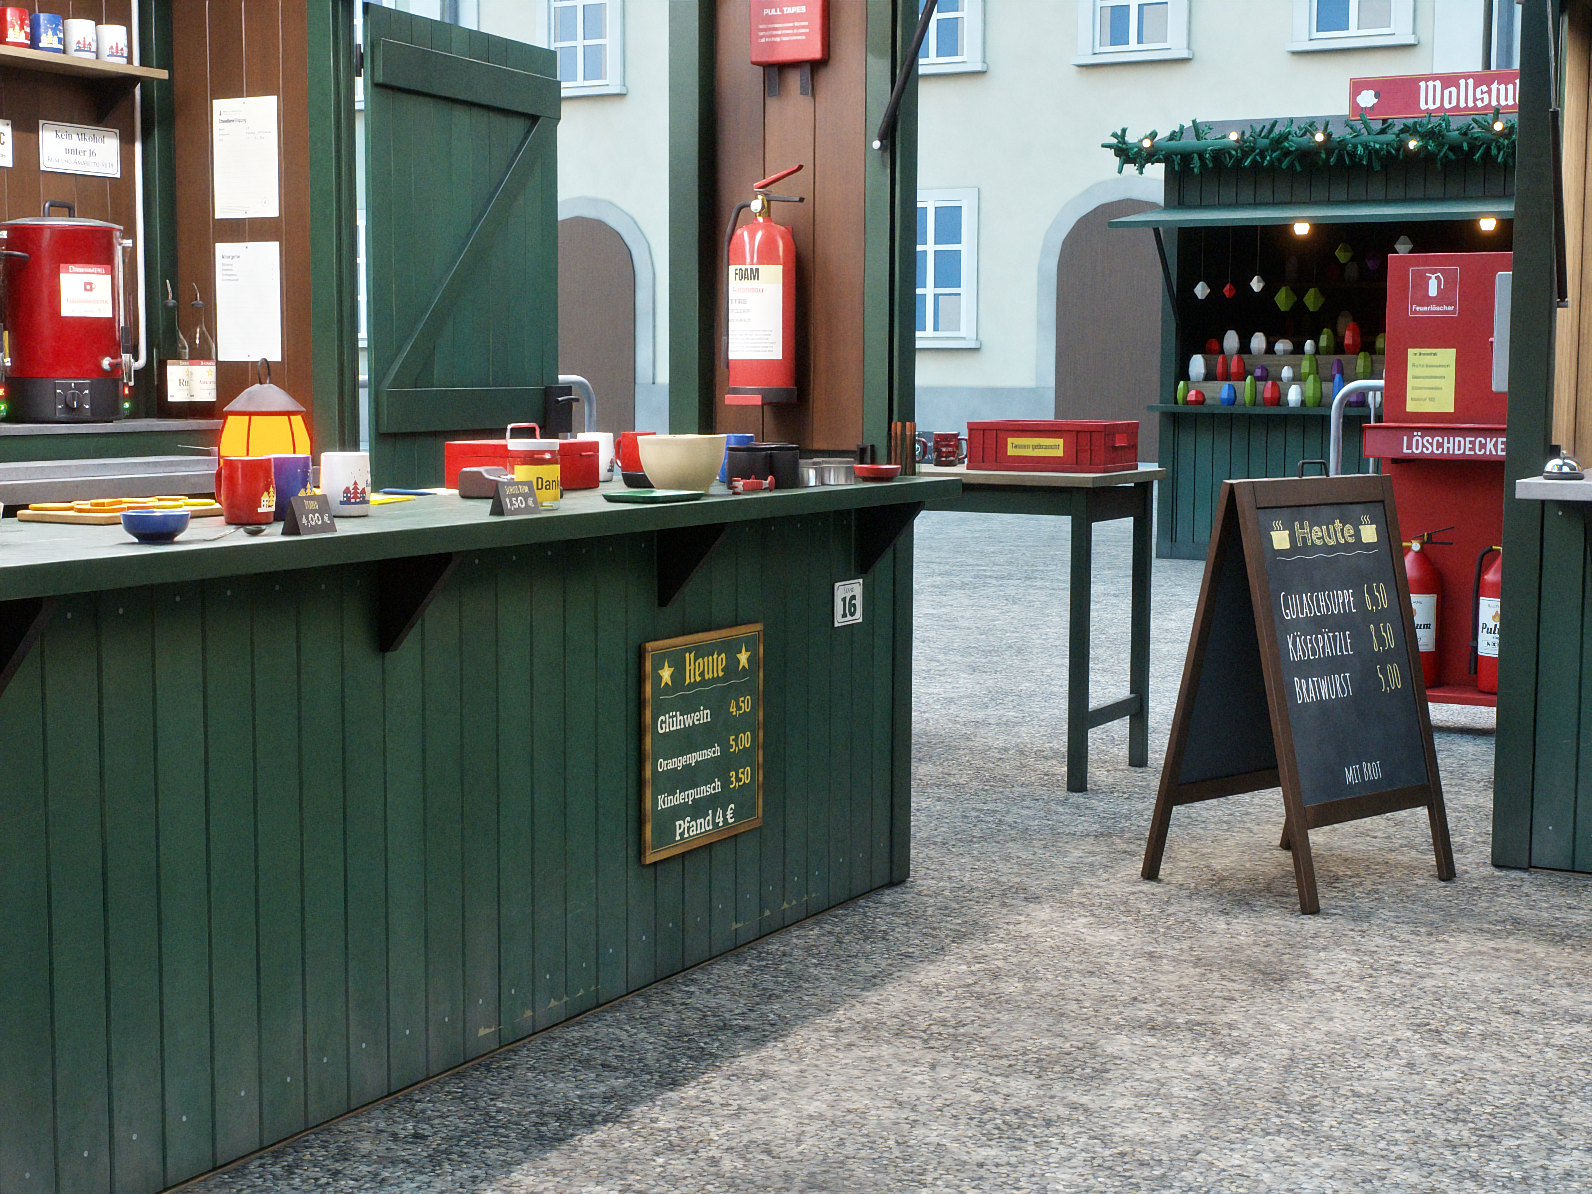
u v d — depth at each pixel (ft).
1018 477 20.310
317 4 18.450
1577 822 17.094
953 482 15.971
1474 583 23.867
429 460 19.771
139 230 19.501
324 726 11.143
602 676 13.230
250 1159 10.860
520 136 20.934
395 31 19.004
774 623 14.955
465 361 20.240
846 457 16.740
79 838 9.809
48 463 16.930
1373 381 24.831
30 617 8.999
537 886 12.776
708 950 14.440
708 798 14.266
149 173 19.511
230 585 10.527
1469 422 24.076
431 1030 12.010
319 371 18.759
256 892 10.801
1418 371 24.285
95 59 18.314
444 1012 12.099
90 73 18.640
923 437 22.419
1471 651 23.944
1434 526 24.343
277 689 10.840
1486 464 24.029
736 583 14.511
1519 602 17.140
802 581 15.246
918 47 15.898
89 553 9.290
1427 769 16.962
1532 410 16.978
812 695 15.458
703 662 14.128
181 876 10.353
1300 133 42.565
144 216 19.580
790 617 15.130
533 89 20.962
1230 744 17.108
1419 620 23.924
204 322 19.548
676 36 16.873
